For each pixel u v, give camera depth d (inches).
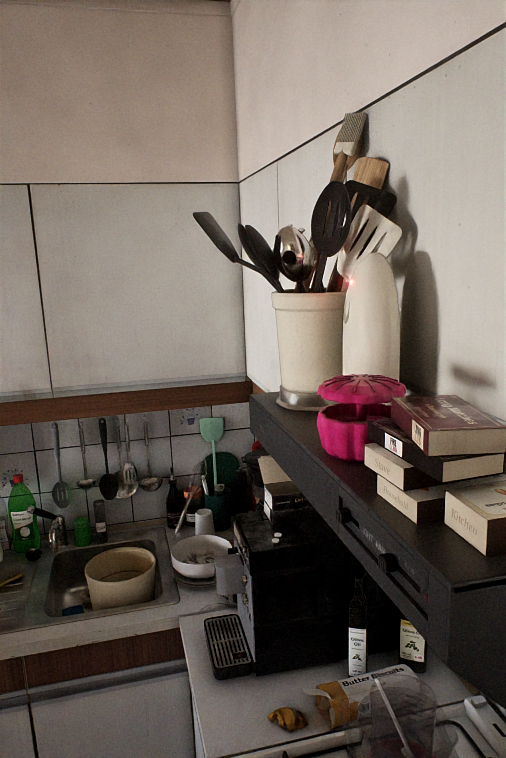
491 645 16.21
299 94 43.99
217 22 61.87
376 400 23.73
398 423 21.58
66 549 78.09
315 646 53.58
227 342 69.24
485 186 23.66
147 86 61.50
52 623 62.13
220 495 80.66
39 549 78.36
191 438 83.78
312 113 41.71
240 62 60.36
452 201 25.98
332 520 24.10
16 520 76.36
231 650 56.02
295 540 51.90
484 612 15.90
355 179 32.84
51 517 77.09
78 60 59.46
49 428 78.66
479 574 15.95
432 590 16.46
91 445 80.51
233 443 85.49
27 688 61.78
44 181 60.98
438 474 18.16
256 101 55.74
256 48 54.16
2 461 78.04
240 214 66.36
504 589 15.91
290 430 29.56
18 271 62.14
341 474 23.47
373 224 29.96
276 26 47.90
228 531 81.67
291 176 47.51
